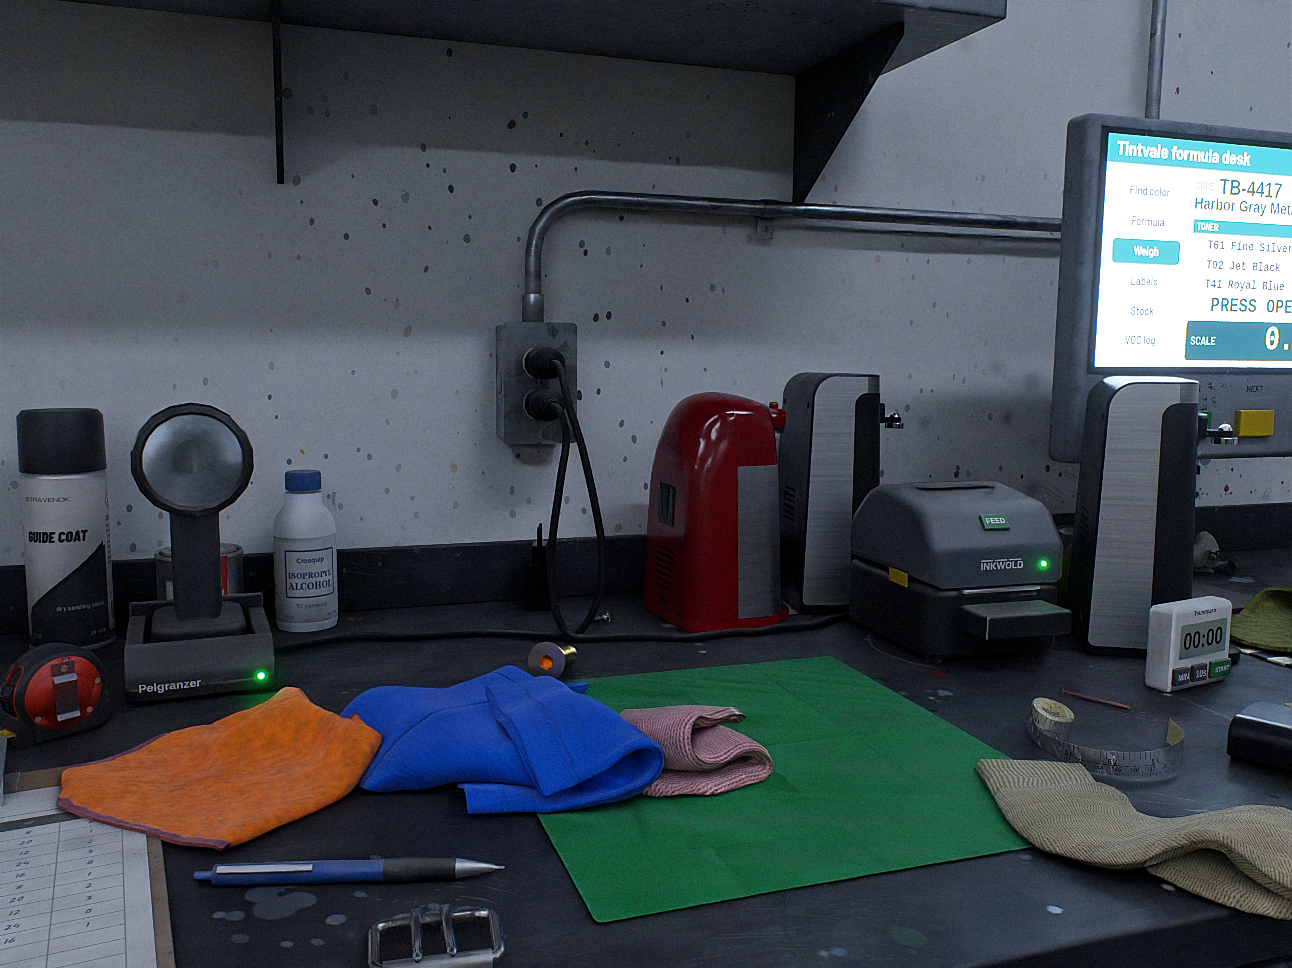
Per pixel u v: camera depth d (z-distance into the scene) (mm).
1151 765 631
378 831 555
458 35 978
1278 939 496
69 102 905
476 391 1046
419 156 1002
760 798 597
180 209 942
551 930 462
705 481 937
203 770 624
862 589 957
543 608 1023
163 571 900
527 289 1024
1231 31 1291
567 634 914
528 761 590
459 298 1030
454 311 1030
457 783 607
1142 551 875
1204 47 1280
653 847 537
